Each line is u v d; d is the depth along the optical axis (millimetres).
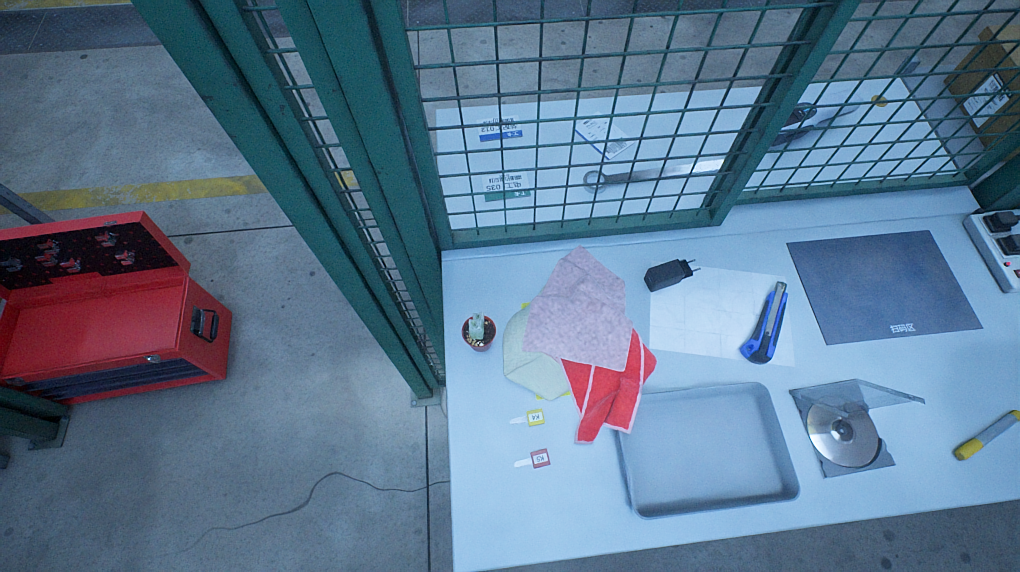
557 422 804
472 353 853
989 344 877
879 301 907
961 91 1248
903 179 1007
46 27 2585
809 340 874
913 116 1118
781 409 820
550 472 770
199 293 1698
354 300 1046
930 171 983
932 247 961
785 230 976
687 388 833
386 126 636
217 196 2132
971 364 860
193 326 1632
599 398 814
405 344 1322
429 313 1169
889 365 857
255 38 528
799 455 788
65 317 1627
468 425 800
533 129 1081
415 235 860
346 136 657
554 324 871
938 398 832
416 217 814
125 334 1602
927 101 1264
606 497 756
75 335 1599
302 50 541
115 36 2563
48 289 1622
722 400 822
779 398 828
